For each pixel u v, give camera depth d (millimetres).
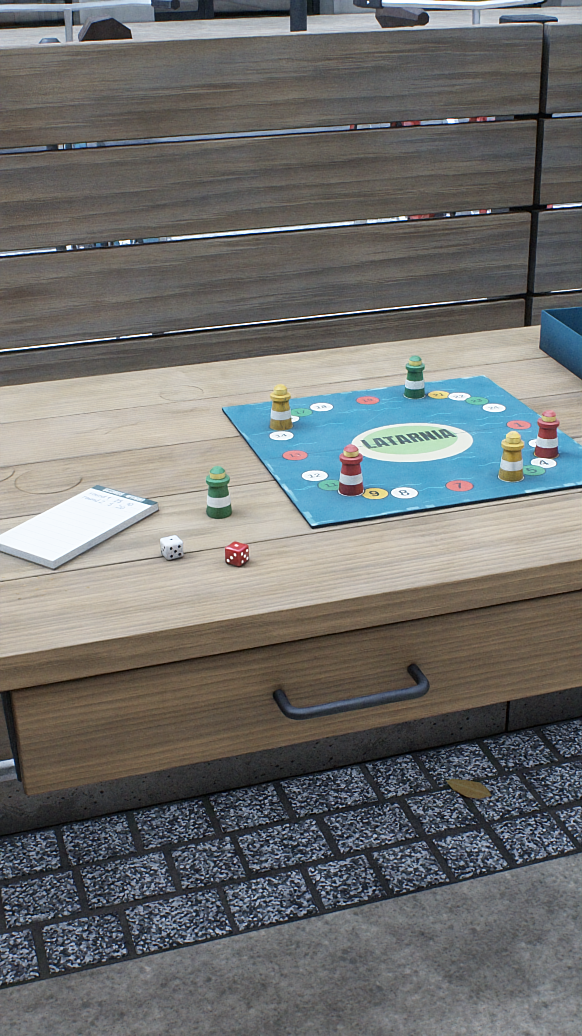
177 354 1751
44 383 1522
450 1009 1644
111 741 1033
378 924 1787
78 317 1689
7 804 1946
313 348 1809
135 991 1681
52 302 1670
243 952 1742
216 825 1986
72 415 1423
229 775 2051
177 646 1007
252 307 1757
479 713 2158
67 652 979
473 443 1320
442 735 2153
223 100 1631
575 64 1755
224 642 1018
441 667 1105
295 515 1179
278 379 1520
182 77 1604
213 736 1062
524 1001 1654
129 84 1588
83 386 1509
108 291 1687
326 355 1599
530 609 1109
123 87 1587
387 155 1727
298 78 1649
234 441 1345
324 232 1744
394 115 1708
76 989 1685
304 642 1051
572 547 1112
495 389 1466
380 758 2139
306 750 2078
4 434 1374
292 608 1026
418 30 1671
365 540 1130
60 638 986
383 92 1690
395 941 1756
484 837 1946
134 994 1676
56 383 1521
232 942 1760
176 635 1002
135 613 1019
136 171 1634
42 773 1026
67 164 1604
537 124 1795
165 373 1547
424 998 1662
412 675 1086
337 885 1856
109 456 1314
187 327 1740
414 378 1434
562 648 1138
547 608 1115
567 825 1969
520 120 1769
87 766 1036
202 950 1747
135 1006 1657
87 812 1997
